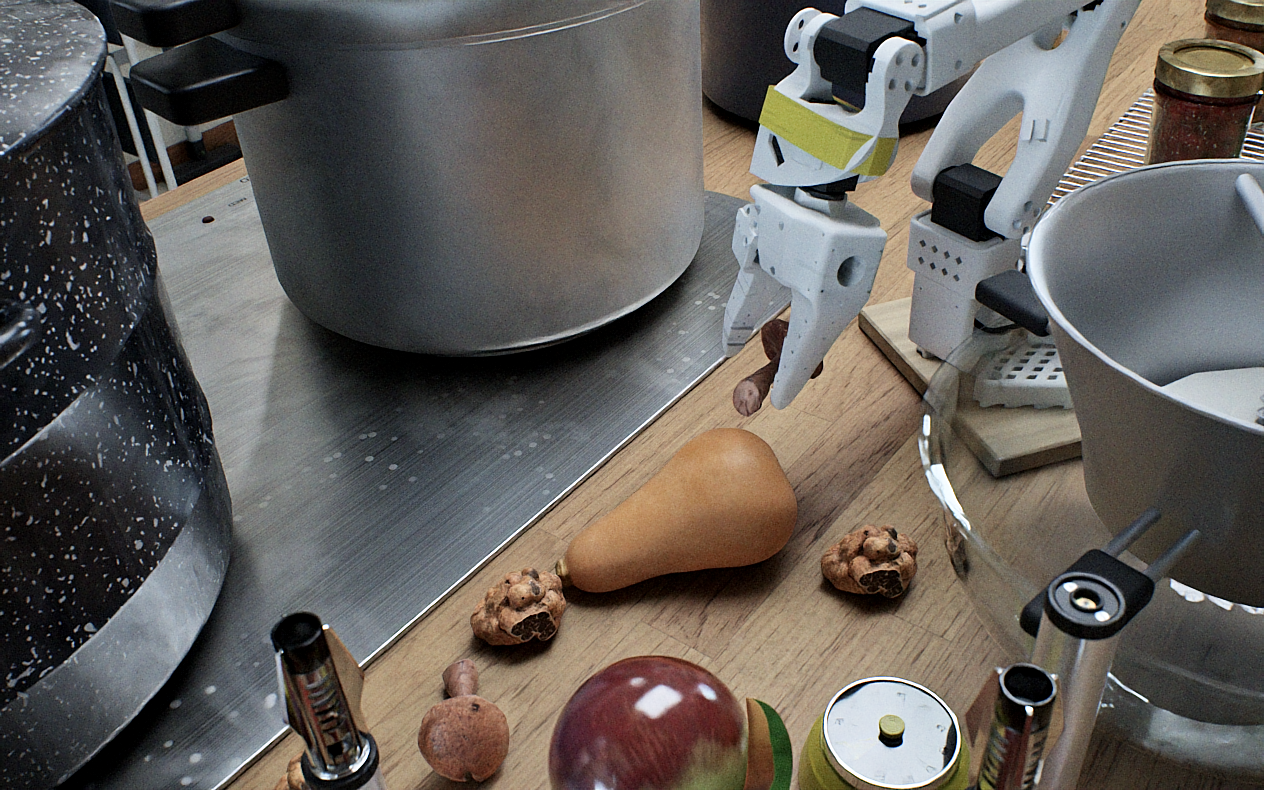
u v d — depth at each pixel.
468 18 0.567
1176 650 0.511
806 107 0.498
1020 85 0.566
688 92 0.699
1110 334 0.488
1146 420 0.379
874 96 0.479
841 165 0.489
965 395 0.649
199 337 0.767
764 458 0.538
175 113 0.594
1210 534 0.401
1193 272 0.494
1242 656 0.506
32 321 0.339
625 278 0.705
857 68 0.482
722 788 0.407
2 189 0.372
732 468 0.531
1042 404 0.634
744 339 0.593
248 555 0.591
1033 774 0.314
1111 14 0.543
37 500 0.410
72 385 0.418
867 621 0.536
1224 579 0.415
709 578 0.564
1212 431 0.357
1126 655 0.511
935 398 0.656
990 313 0.629
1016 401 0.635
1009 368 0.640
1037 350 0.653
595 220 0.670
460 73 0.594
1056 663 0.329
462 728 0.466
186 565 0.503
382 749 0.493
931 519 0.589
